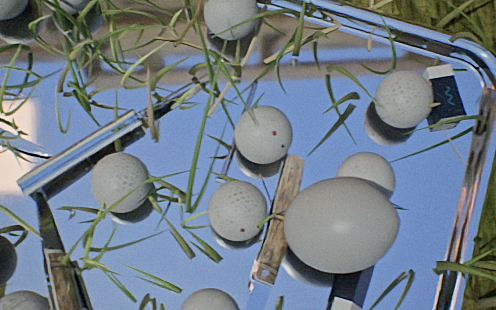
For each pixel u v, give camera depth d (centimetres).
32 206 46.4
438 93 47.9
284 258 45.5
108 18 51.1
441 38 49.2
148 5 51.4
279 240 43.3
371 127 48.5
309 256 40.3
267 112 44.6
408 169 47.6
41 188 46.7
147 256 45.5
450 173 47.5
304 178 47.3
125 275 45.0
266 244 42.9
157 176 47.2
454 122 48.7
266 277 41.9
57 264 42.8
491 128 47.1
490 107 47.9
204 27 50.9
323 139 48.2
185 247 44.1
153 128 47.0
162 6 51.4
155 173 47.3
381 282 45.1
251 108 45.4
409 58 50.3
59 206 46.5
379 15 49.7
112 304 44.4
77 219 46.2
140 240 45.8
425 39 49.5
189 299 41.4
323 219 39.0
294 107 49.0
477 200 45.4
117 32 46.2
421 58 50.3
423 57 50.3
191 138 48.1
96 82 49.4
